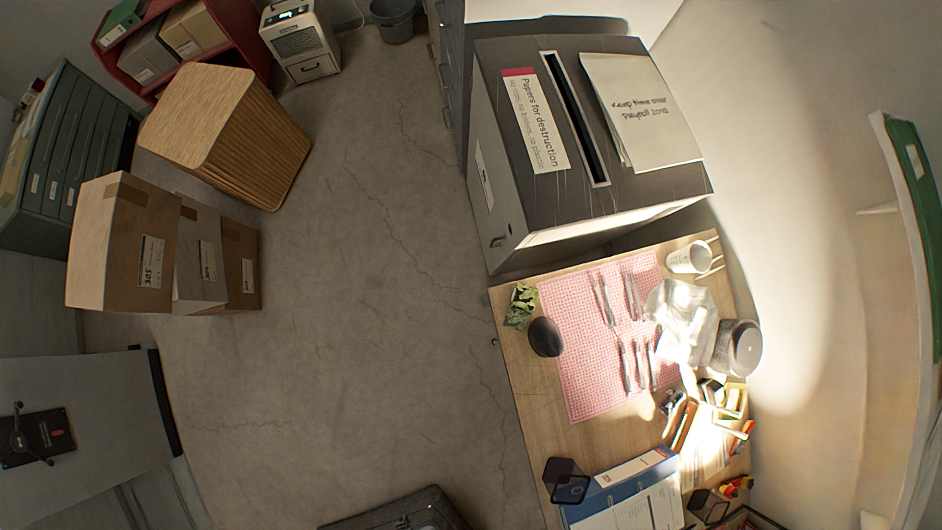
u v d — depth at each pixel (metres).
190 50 0.973
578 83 0.619
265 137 1.127
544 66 0.620
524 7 0.612
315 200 1.463
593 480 0.614
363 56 1.633
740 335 0.628
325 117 1.545
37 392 0.375
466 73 0.824
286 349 1.328
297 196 1.459
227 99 0.888
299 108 1.545
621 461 0.649
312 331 1.356
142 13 0.659
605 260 0.731
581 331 0.696
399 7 1.565
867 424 0.308
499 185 0.754
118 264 0.544
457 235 1.489
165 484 1.060
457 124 1.232
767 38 0.433
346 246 1.438
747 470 0.657
